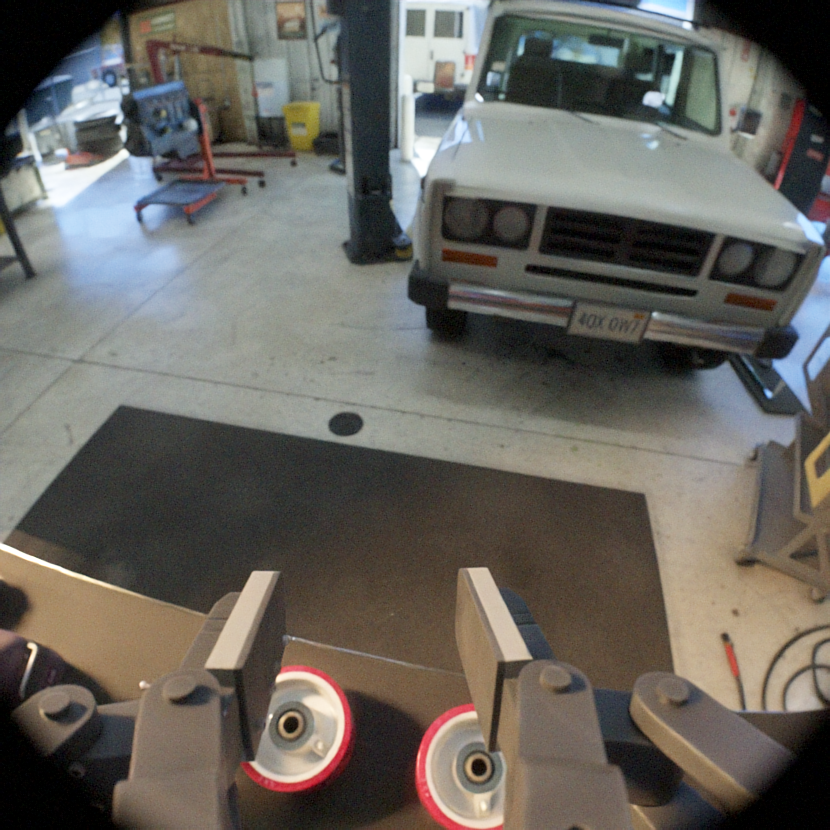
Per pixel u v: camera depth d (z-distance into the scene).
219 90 6.096
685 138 2.368
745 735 0.055
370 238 3.414
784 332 1.730
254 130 6.252
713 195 1.682
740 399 2.449
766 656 1.413
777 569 1.666
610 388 2.463
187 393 2.297
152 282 3.172
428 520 1.794
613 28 2.347
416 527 1.769
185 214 4.210
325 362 2.531
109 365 2.448
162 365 2.460
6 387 2.281
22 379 2.336
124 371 2.412
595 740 0.057
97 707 0.063
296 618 1.488
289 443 2.066
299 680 0.380
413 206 4.469
